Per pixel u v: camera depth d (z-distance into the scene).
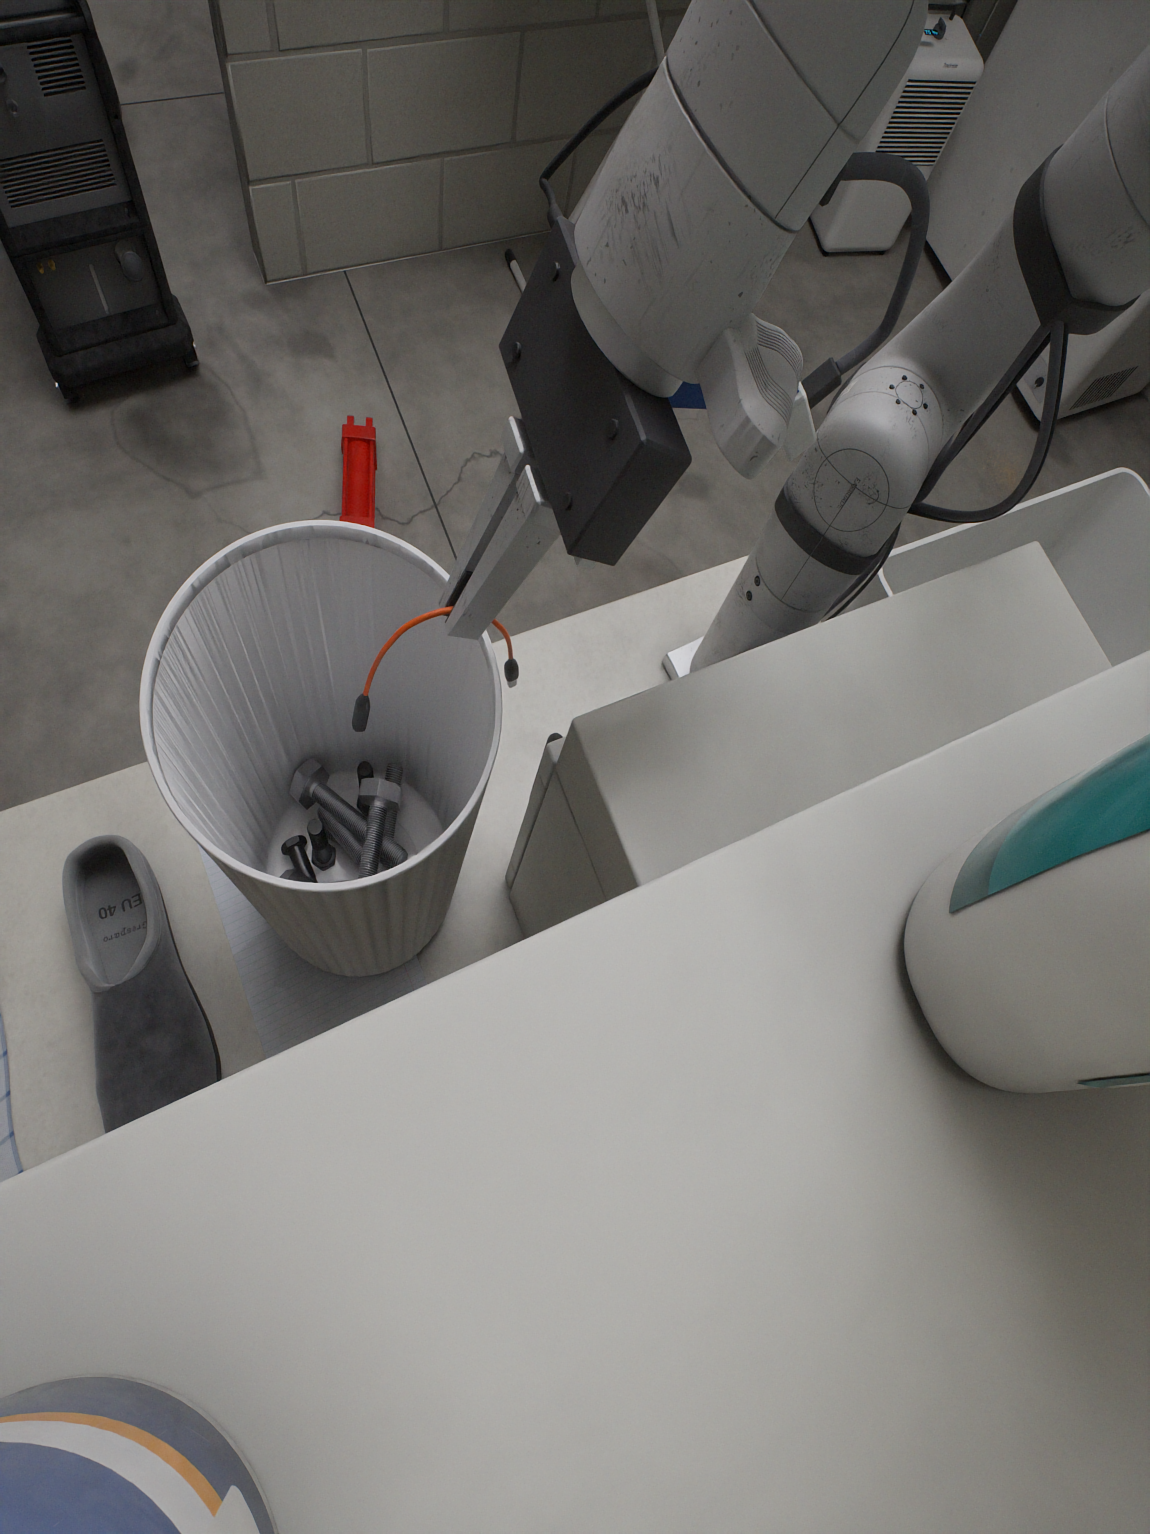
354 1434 0.153
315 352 2.036
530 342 0.329
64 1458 0.107
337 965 0.634
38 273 1.623
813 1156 0.183
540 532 0.359
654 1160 0.177
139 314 1.783
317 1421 0.152
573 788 0.472
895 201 2.358
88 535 1.779
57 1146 0.621
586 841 0.478
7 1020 0.641
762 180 0.234
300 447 1.943
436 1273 0.163
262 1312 0.156
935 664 0.493
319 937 0.530
